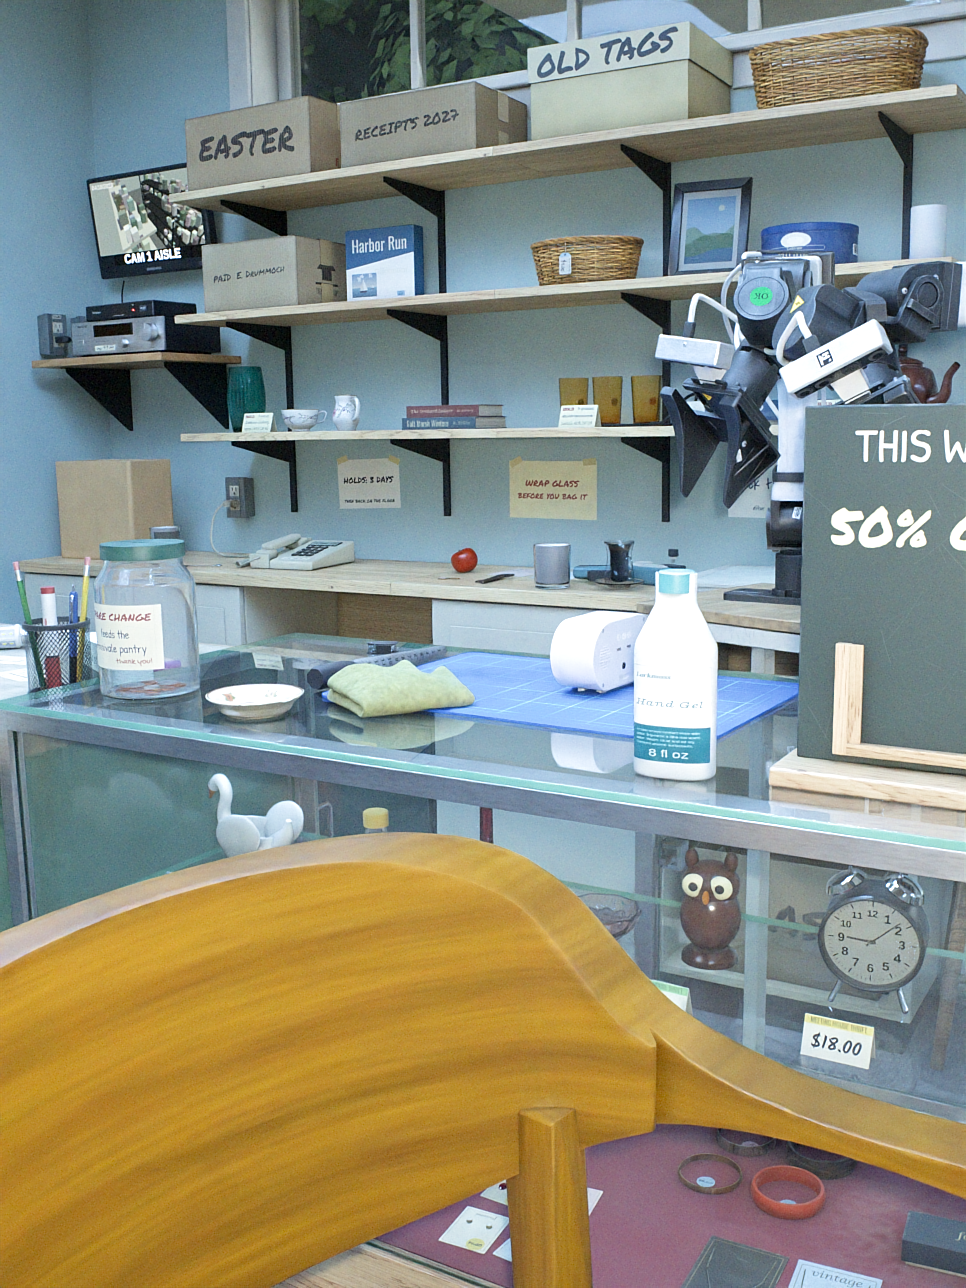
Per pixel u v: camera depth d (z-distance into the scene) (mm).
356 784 1146
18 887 1419
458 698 1304
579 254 2723
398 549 3371
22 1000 646
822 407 993
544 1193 863
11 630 1958
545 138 2671
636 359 2947
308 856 790
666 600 1029
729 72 2690
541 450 3110
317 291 3141
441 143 2807
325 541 3343
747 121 2435
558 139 2639
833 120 2429
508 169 2871
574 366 3030
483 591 2775
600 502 3051
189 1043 740
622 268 2732
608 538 3055
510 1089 864
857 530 993
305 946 787
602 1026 852
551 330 3046
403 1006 828
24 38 3461
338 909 797
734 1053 863
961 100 2278
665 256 2858
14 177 3473
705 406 1408
